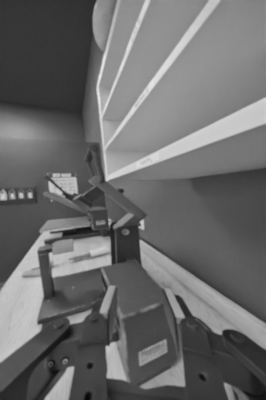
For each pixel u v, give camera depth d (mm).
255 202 322
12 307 464
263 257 320
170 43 194
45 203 1552
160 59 217
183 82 155
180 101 188
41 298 498
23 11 1245
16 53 1608
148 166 194
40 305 466
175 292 491
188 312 89
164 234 668
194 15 163
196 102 193
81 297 460
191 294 478
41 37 1458
